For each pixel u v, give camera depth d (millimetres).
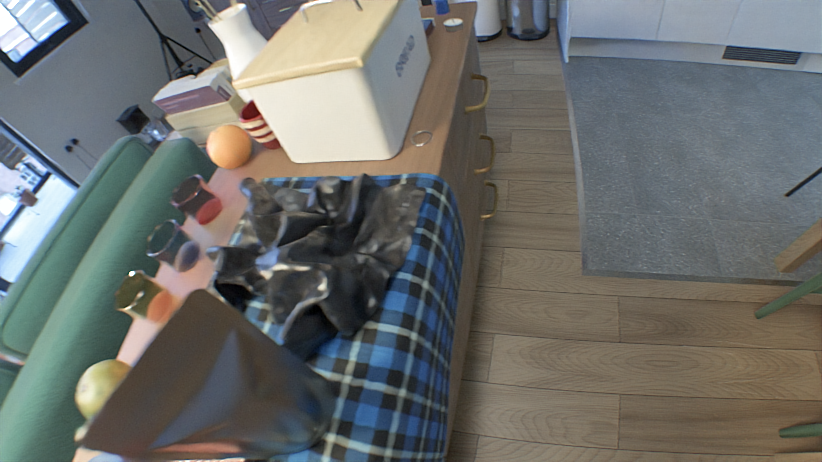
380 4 426
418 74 540
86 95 2112
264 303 395
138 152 803
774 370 772
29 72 1669
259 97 417
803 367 746
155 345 159
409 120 517
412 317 353
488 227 1310
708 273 994
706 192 1157
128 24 2329
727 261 994
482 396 986
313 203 414
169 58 2798
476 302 1160
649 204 1196
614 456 795
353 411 302
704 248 1044
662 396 843
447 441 736
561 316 1062
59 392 491
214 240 479
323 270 318
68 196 2549
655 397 848
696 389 822
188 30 2734
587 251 1161
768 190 1084
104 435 144
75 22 1976
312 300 307
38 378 470
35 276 571
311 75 375
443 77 570
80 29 1989
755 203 1073
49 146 1899
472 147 789
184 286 444
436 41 654
